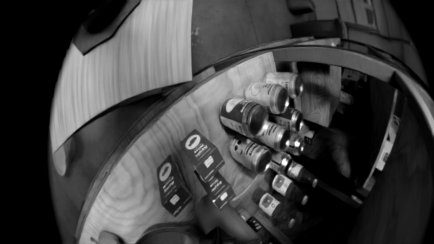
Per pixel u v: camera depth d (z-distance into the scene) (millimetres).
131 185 207
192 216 356
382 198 163
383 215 128
